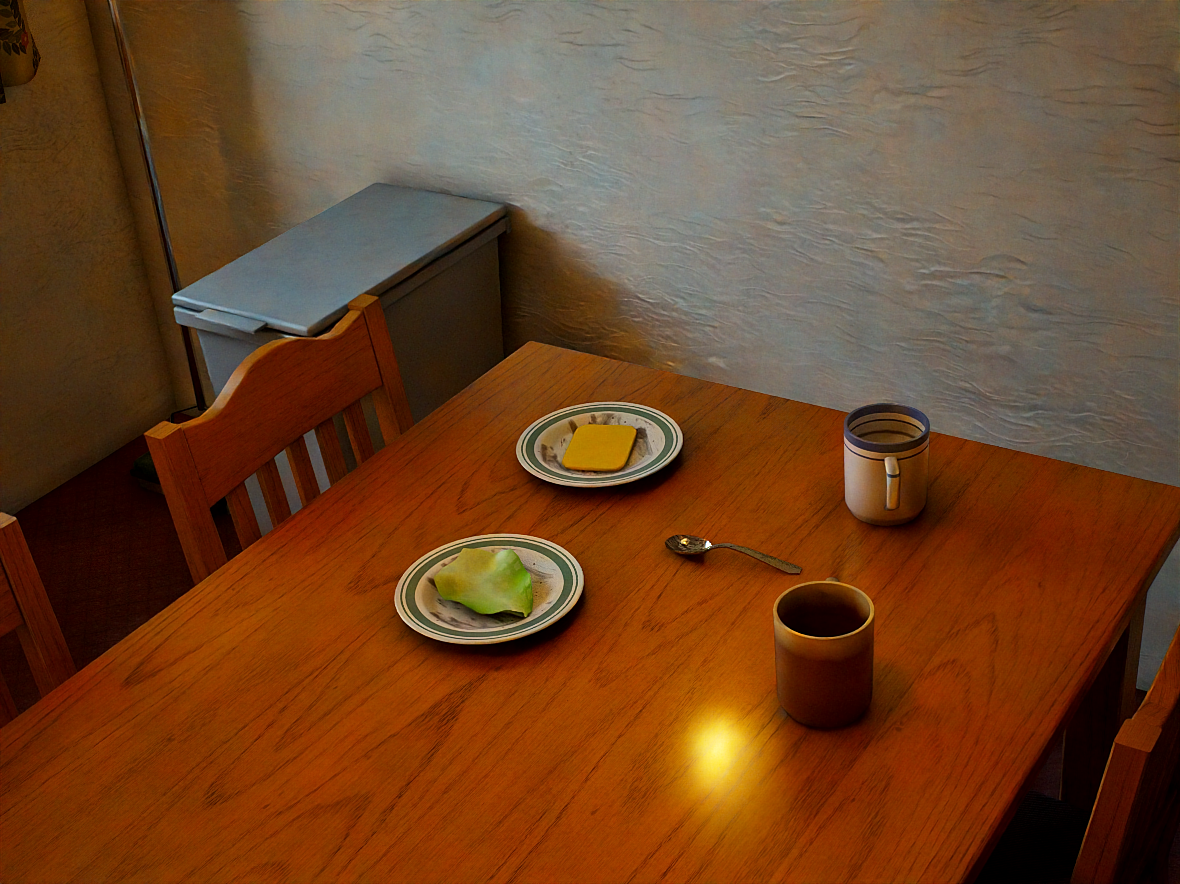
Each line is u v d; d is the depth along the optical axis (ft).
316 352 6.183
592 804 4.404
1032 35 7.118
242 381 5.892
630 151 8.549
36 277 10.417
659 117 8.362
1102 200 7.300
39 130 10.205
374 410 8.573
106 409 11.136
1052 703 4.607
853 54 7.614
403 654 5.028
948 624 4.947
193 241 10.756
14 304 10.318
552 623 5.007
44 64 10.137
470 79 8.909
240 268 8.612
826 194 8.041
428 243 8.702
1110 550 5.205
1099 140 7.178
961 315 7.945
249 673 5.006
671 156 8.426
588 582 5.275
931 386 8.223
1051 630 4.885
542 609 5.082
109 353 11.051
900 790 4.359
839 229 8.094
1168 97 6.929
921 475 5.350
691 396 6.259
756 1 7.759
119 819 4.496
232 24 9.676
